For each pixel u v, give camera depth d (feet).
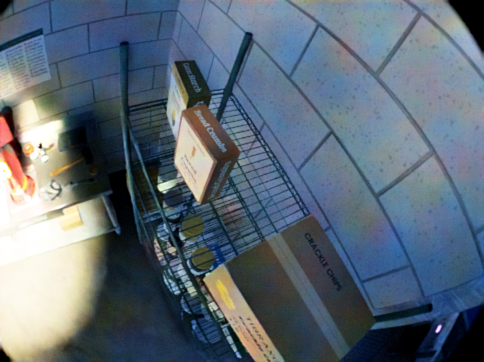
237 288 1.344
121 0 3.133
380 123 1.620
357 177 1.965
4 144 2.987
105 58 4.043
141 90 5.276
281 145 2.731
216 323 1.795
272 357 1.303
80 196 4.204
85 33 3.322
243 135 3.330
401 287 1.719
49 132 4.613
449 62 0.951
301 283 1.441
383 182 1.740
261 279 1.400
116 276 6.277
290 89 2.338
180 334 5.947
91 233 5.984
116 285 6.152
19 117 3.821
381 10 1.213
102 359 4.918
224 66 3.199
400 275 1.722
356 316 1.398
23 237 5.231
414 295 1.588
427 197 1.402
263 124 2.892
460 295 1.127
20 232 5.257
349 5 1.414
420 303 1.504
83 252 6.299
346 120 1.896
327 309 1.388
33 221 3.834
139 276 6.471
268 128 2.836
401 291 1.721
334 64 1.794
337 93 1.881
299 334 1.272
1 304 4.459
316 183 2.430
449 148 1.160
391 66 1.363
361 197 1.978
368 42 1.440
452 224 1.228
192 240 2.975
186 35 3.871
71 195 4.156
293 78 2.251
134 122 6.066
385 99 1.512
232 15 2.663
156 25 3.974
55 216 4.282
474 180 1.020
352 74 1.684
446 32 0.867
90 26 3.258
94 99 4.756
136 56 4.400
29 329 4.512
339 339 1.294
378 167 1.749
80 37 3.330
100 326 5.418
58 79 3.782
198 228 2.850
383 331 7.128
